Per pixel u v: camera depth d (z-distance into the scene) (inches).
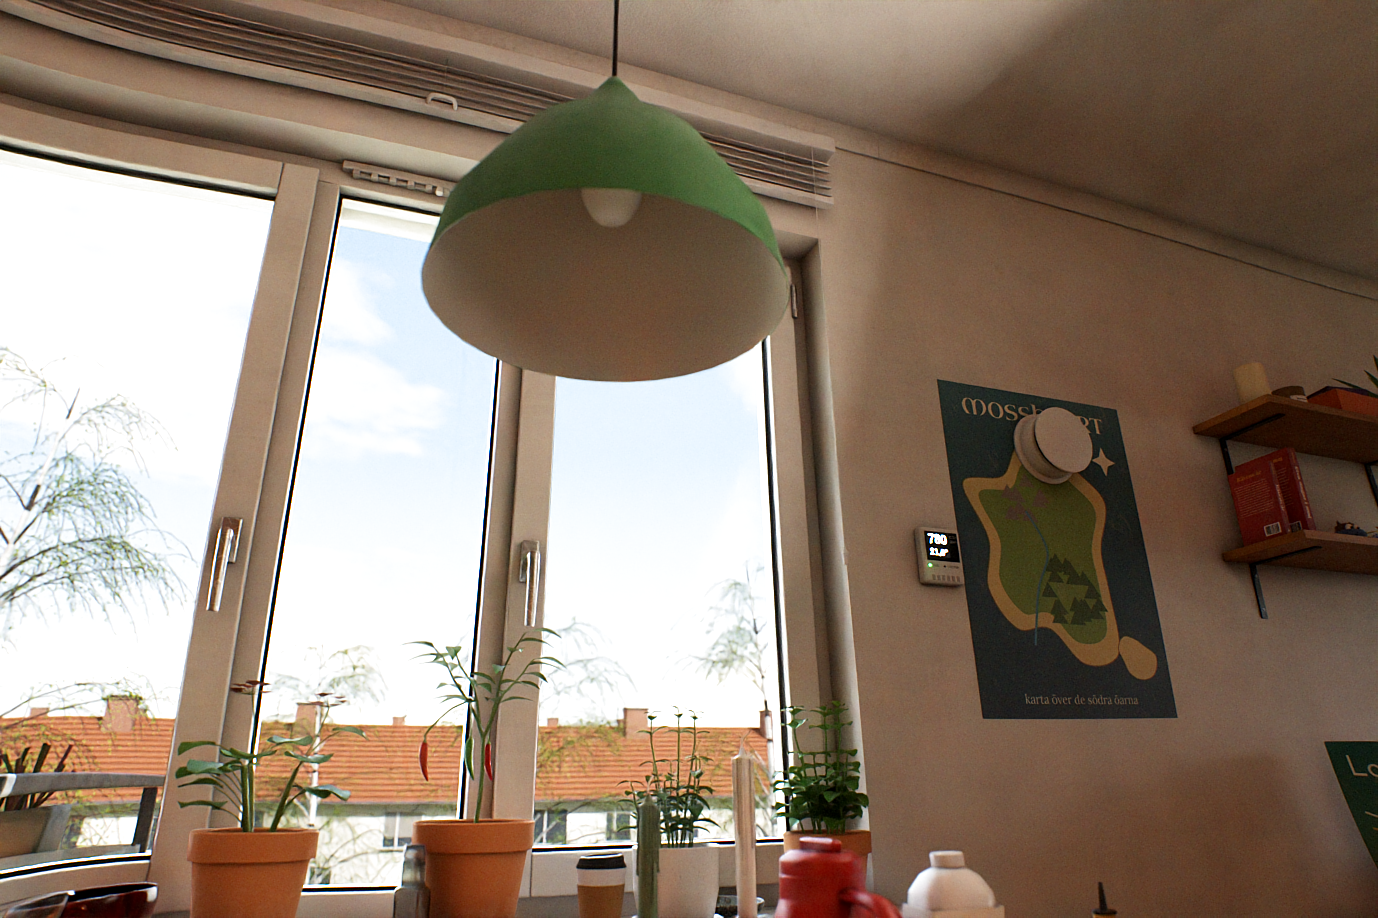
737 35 68.75
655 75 72.18
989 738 62.06
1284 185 86.57
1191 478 79.73
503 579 57.00
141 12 58.04
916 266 76.41
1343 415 78.48
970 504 69.03
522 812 51.67
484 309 35.20
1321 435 82.82
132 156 56.98
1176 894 63.15
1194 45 69.57
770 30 68.33
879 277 74.32
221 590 48.43
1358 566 80.85
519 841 43.42
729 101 74.43
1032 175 85.34
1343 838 70.97
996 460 71.69
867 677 60.24
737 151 72.12
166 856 44.46
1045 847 60.57
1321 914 67.30
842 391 68.46
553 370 37.22
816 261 73.57
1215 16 66.86
